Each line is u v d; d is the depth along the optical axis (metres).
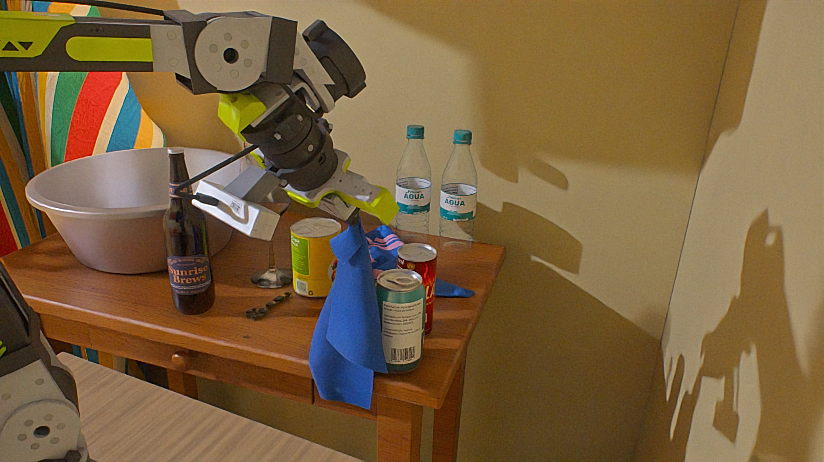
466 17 1.026
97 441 0.673
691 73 0.949
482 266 1.039
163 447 0.667
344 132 1.178
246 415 1.564
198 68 0.458
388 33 1.078
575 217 1.094
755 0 0.789
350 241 0.669
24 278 0.950
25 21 0.393
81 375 0.779
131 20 0.476
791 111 0.564
